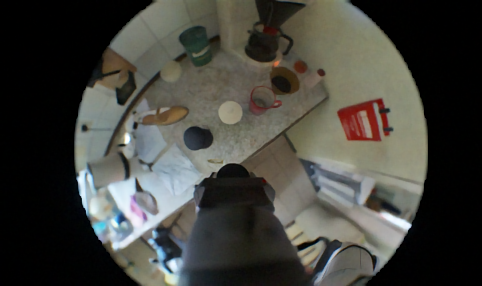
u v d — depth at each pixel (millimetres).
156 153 322
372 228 405
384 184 1186
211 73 330
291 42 213
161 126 318
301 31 251
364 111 251
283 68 288
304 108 397
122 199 285
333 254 87
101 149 190
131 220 288
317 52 291
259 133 378
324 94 409
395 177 186
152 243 246
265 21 117
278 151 1343
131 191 301
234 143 368
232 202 93
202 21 176
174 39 184
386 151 230
